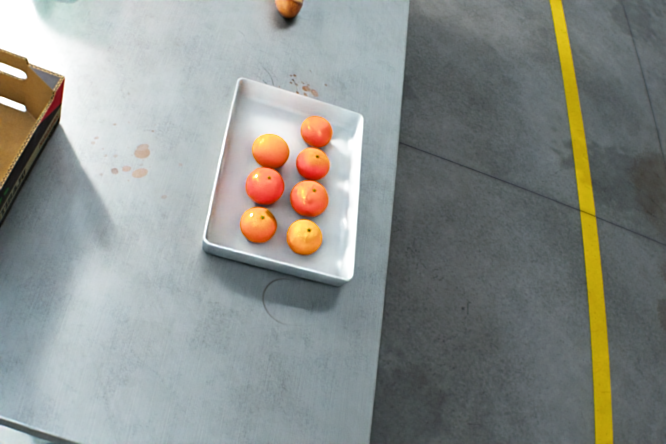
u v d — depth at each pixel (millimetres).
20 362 919
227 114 1276
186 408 973
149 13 1344
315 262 1172
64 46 1229
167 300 1049
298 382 1053
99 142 1150
